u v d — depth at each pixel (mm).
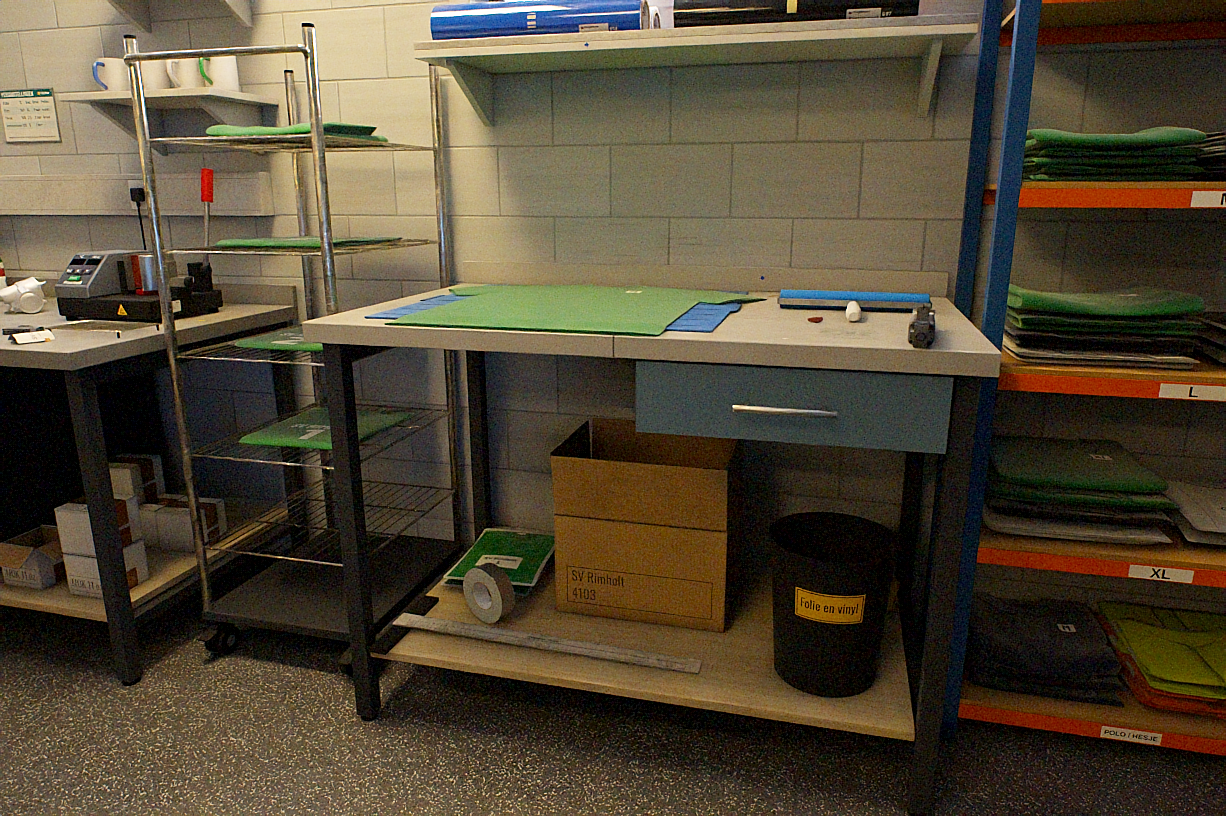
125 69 2220
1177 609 1948
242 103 2242
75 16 2400
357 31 2189
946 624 1429
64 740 1759
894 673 1690
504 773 1662
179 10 2308
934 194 1923
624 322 1501
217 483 2685
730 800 1587
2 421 2176
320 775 1656
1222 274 1811
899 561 2083
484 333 1488
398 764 1688
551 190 2158
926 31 1608
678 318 1583
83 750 1728
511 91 2122
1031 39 1414
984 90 1810
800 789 1616
